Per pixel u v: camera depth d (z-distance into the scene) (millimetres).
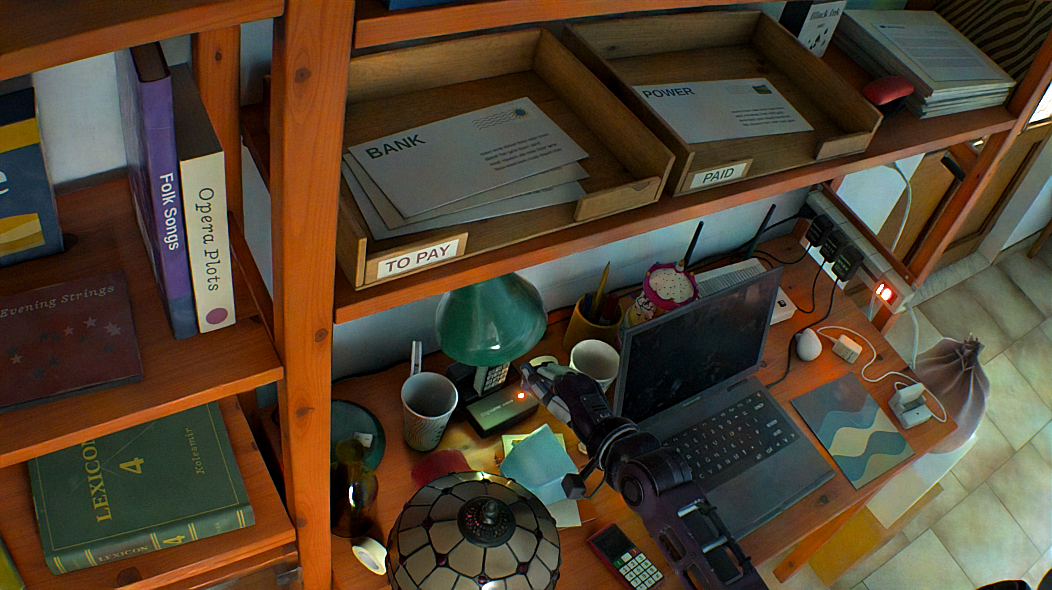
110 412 638
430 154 829
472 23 548
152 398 658
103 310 691
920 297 2924
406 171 805
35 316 667
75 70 711
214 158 587
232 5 440
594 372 1367
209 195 609
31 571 808
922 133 1110
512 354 951
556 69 936
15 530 834
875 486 1381
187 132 594
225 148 836
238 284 758
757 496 1299
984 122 1195
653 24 1020
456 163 828
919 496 1744
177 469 908
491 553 849
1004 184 2871
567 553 1193
